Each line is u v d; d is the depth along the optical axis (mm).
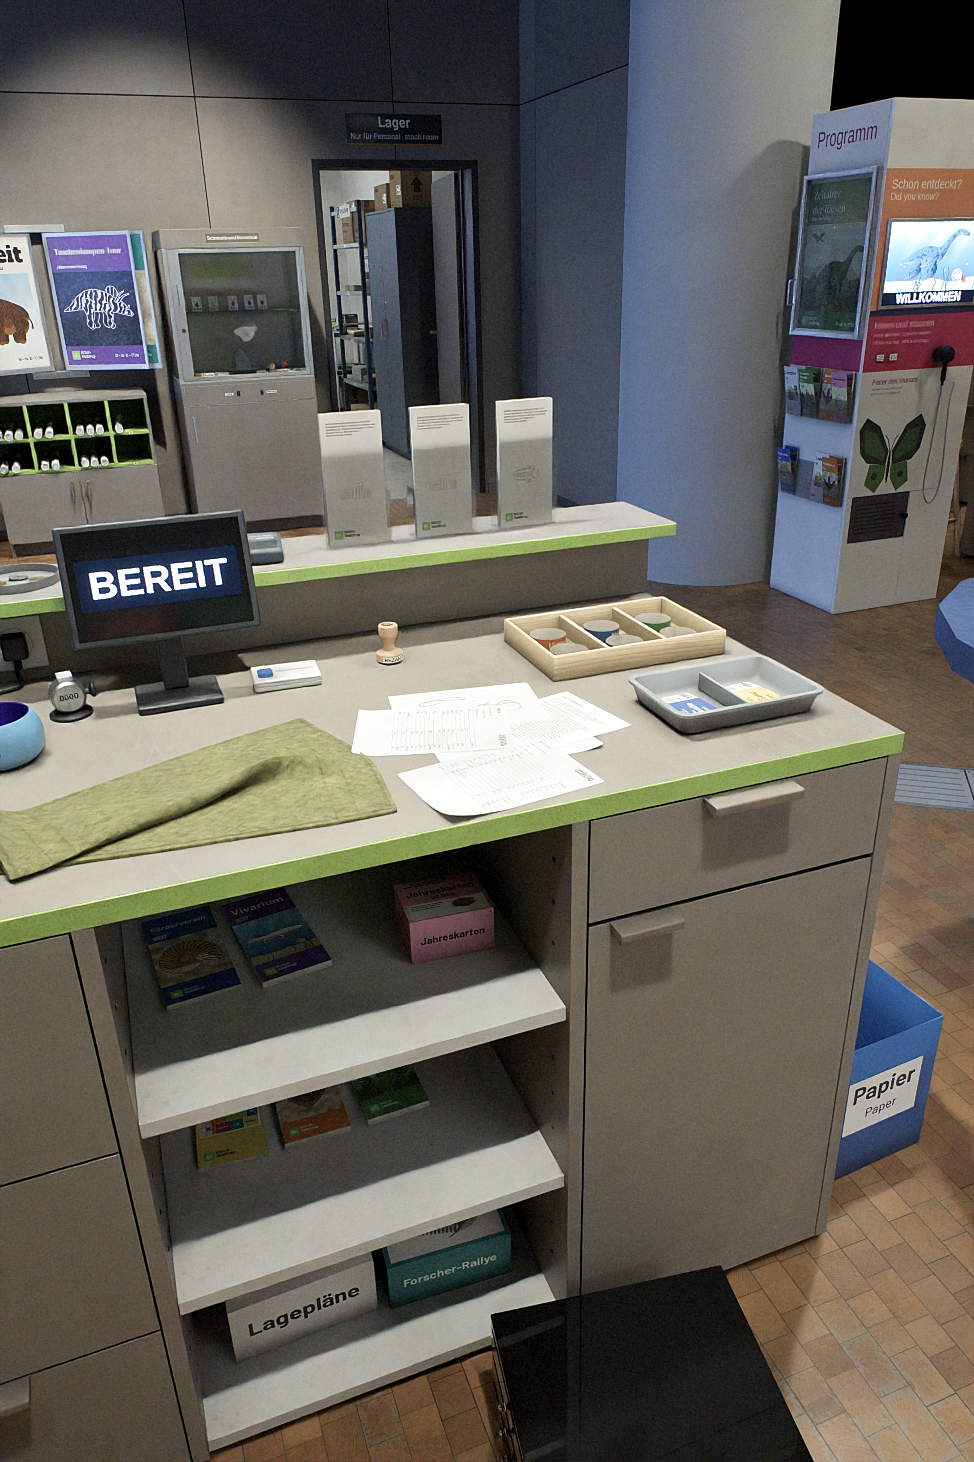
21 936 1014
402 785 1240
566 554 1847
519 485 1755
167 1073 1235
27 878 1069
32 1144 1108
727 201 4503
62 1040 1073
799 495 4835
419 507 1708
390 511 7001
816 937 1434
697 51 4318
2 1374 1214
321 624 1733
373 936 1478
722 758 1286
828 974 1473
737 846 1313
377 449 1647
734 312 4685
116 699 1514
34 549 6147
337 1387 1484
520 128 6636
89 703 1503
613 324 5923
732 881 1334
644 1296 1447
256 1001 1353
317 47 6072
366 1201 1418
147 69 5819
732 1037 1451
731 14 4225
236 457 6264
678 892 1307
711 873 1315
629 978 1334
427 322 8333
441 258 7632
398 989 1368
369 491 1669
